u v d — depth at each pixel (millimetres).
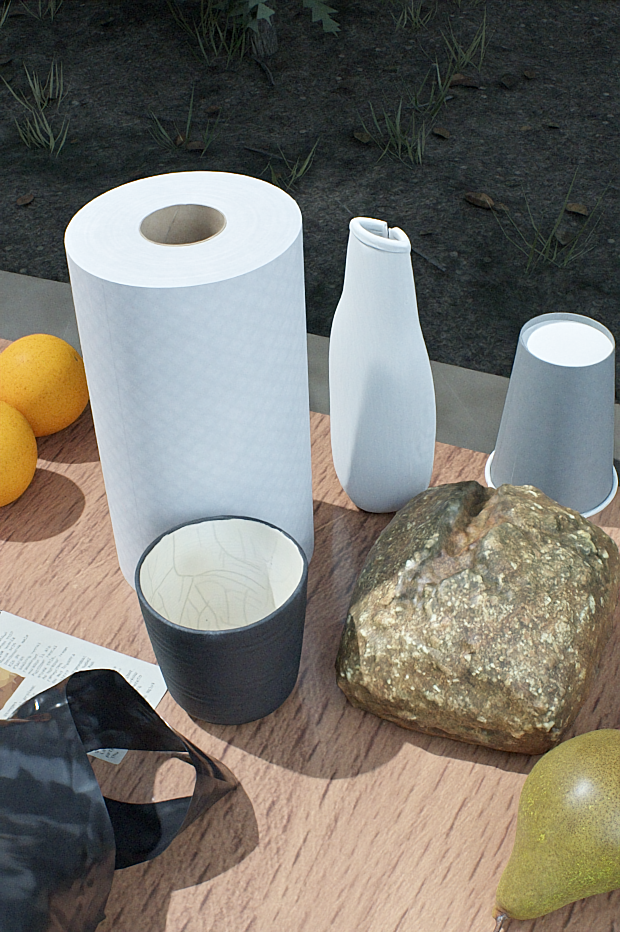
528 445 777
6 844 531
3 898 500
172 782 653
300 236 637
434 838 620
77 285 629
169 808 637
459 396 903
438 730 658
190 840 624
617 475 831
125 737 666
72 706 656
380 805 637
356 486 794
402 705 648
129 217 652
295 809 637
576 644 640
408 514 704
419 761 658
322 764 659
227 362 630
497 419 882
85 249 628
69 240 636
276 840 623
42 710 619
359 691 660
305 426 710
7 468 785
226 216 648
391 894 595
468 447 859
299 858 614
